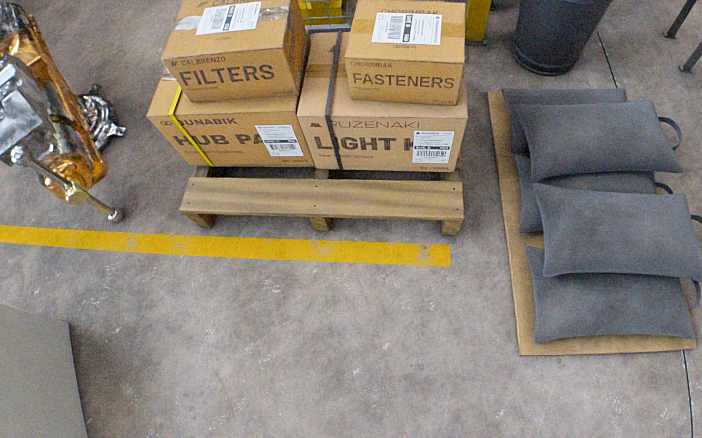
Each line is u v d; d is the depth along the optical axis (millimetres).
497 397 981
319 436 981
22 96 931
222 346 1109
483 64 1490
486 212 1215
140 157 1454
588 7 1122
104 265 1263
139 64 1700
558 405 954
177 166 1415
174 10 1857
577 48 1305
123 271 1246
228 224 1286
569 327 950
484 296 1101
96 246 1298
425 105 926
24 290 1249
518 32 1390
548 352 1000
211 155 1172
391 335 1079
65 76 1737
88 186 1245
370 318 1106
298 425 998
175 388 1066
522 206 1152
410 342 1066
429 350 1052
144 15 1873
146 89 1619
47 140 1020
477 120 1374
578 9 1134
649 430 894
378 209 1102
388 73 854
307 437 982
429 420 974
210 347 1111
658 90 1363
